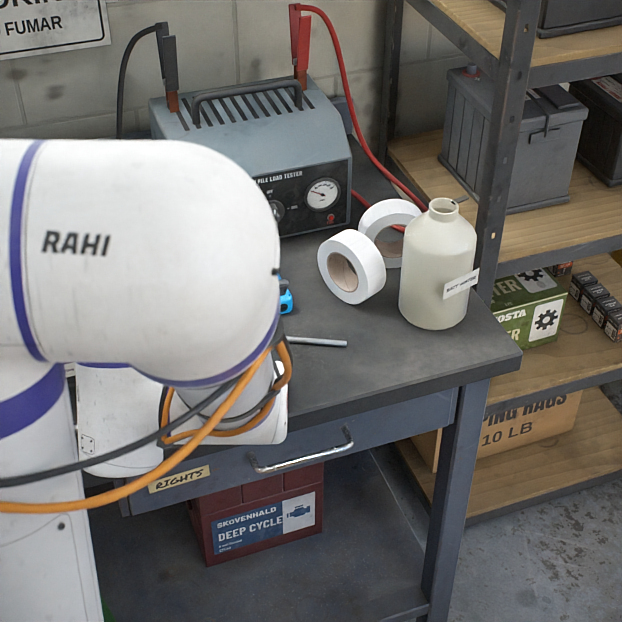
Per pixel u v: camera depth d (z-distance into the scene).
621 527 2.269
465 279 1.407
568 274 2.250
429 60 1.927
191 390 0.764
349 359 1.409
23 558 0.622
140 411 1.070
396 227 1.657
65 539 0.648
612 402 2.589
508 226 1.746
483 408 1.526
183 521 2.029
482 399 1.510
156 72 1.730
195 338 0.530
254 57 1.782
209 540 1.883
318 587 1.907
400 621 1.879
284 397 1.079
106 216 0.503
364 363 1.402
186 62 1.739
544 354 2.034
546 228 1.742
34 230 0.501
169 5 1.660
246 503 1.853
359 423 1.429
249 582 1.914
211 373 0.623
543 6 1.456
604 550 2.218
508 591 2.131
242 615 1.857
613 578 2.159
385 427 1.458
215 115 1.569
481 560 2.194
